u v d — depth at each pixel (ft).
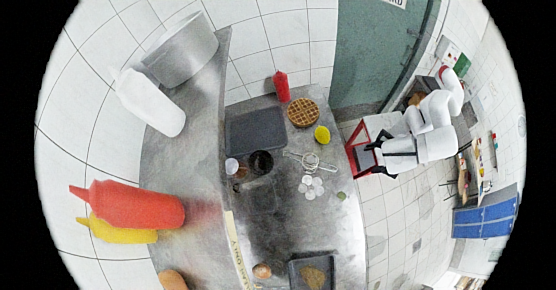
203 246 0.549
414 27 1.373
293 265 1.820
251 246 2.041
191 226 0.594
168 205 0.520
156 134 0.866
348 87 3.771
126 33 0.394
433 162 4.126
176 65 0.825
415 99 3.191
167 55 0.700
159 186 0.705
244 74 2.446
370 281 3.024
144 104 0.483
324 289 1.518
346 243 1.828
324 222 2.030
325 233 1.961
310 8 1.370
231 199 2.378
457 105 0.522
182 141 0.782
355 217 1.961
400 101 3.910
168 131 0.725
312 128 2.595
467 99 1.837
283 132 2.614
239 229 2.174
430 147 0.662
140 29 0.581
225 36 1.192
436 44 1.245
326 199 2.155
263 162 2.476
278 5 1.301
